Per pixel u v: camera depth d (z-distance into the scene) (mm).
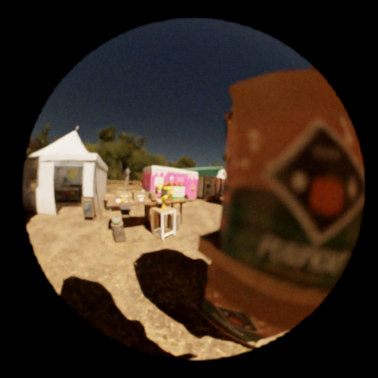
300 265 131
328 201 97
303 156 176
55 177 2237
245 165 371
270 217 280
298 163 196
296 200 205
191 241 2352
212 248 532
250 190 354
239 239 376
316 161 135
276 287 172
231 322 219
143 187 6270
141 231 2475
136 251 1601
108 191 7601
